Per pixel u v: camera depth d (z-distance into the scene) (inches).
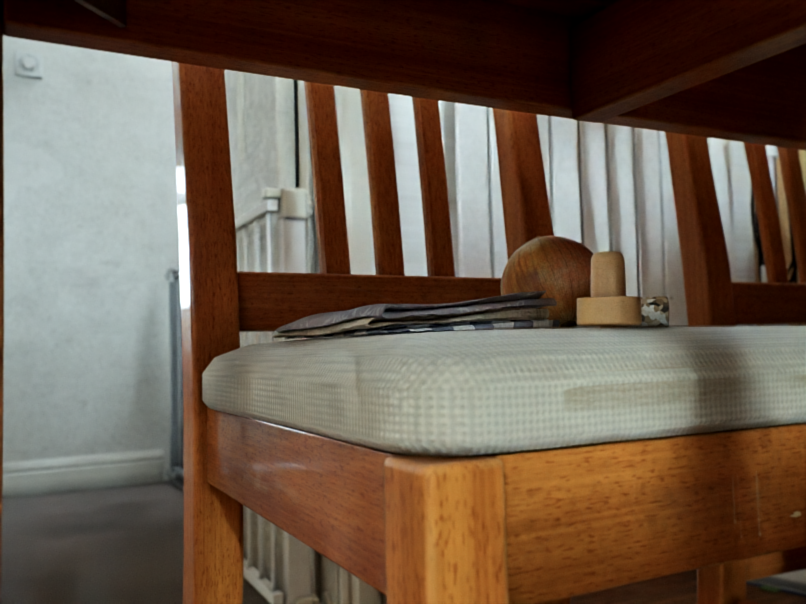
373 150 29.40
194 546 24.16
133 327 111.80
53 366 106.77
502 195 32.94
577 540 12.77
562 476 12.70
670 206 64.38
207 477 24.31
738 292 36.22
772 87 25.94
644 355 13.85
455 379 11.96
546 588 12.41
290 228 53.37
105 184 111.24
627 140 62.63
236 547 24.65
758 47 16.88
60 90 109.31
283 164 58.85
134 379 111.44
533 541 12.35
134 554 72.39
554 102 21.71
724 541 14.42
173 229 115.19
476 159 55.85
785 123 26.14
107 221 111.05
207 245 25.14
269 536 60.57
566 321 23.55
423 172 30.39
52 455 106.10
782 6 16.23
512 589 12.10
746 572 35.25
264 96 62.02
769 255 37.97
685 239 36.38
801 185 39.81
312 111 28.51
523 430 12.14
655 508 13.65
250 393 18.81
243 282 25.75
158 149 114.90
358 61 18.99
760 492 14.98
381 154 29.53
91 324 109.27
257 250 56.18
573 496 12.79
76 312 108.49
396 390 12.16
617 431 13.10
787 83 26.29
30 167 106.97
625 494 13.34
